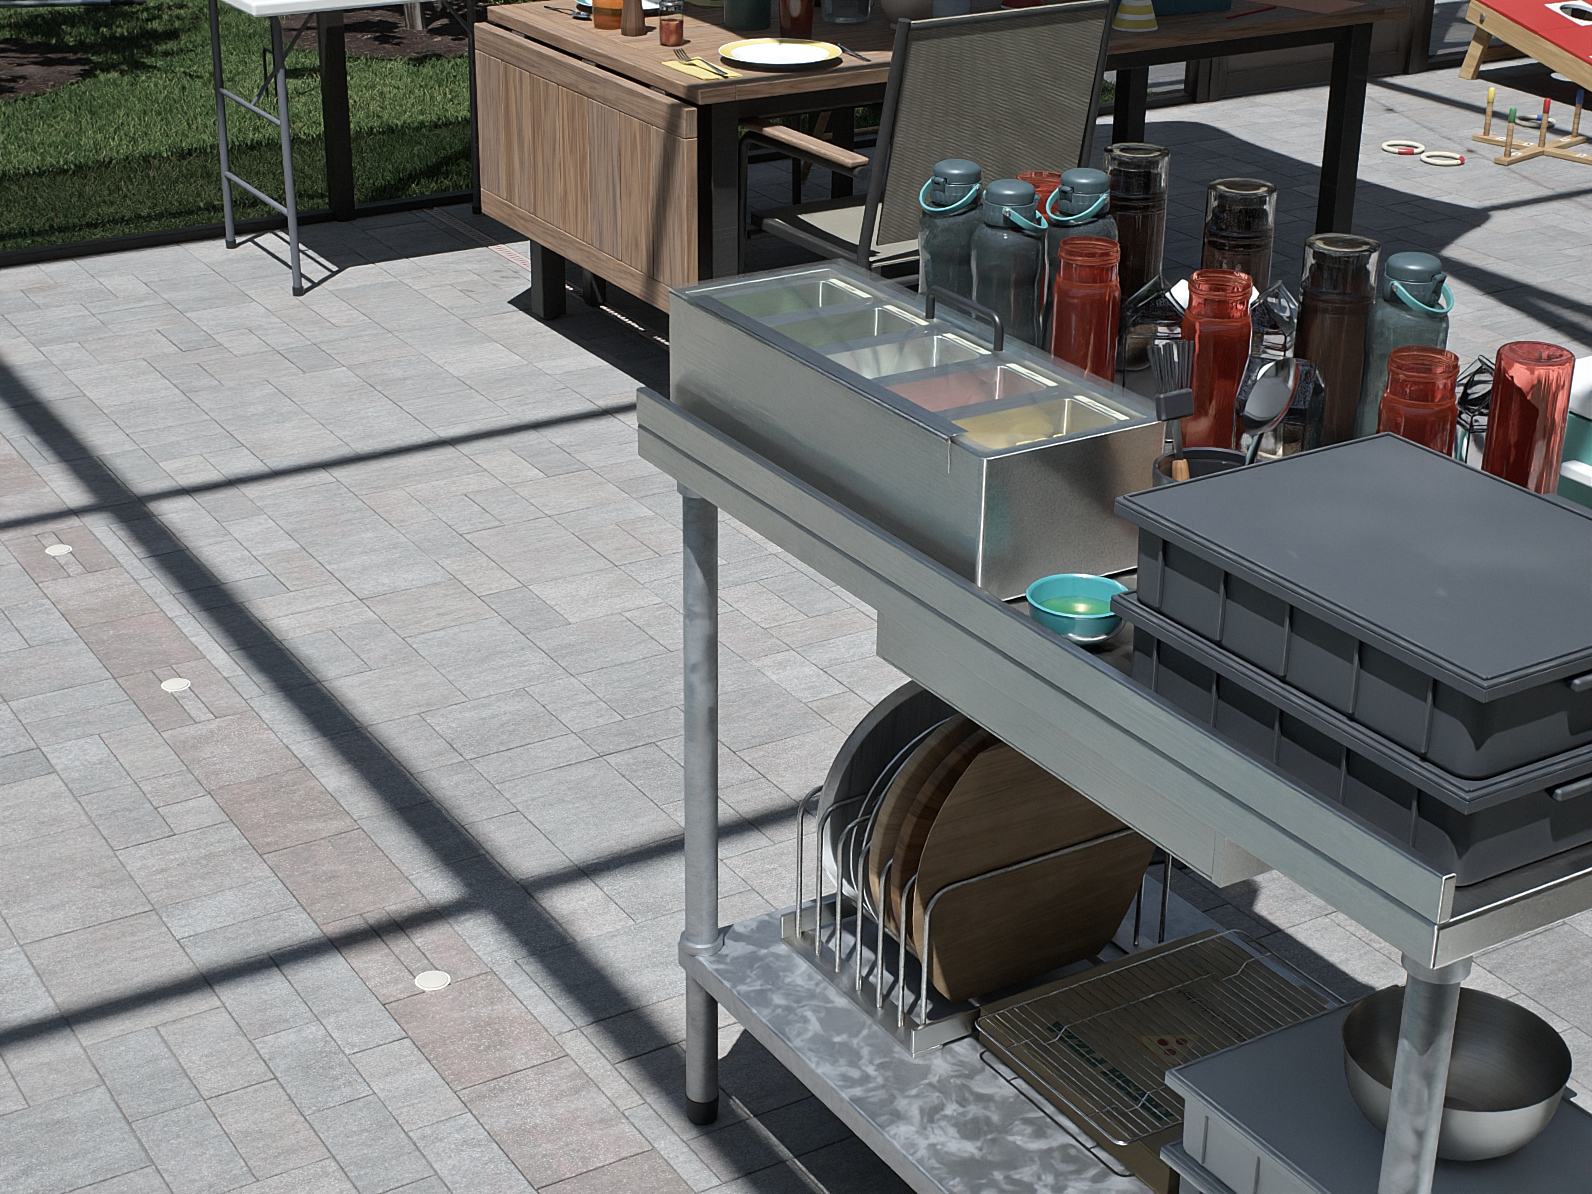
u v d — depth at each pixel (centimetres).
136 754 393.1
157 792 381.9
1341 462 212.1
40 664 422.6
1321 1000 279.9
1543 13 845.6
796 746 398.6
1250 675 194.3
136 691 413.7
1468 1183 228.2
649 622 441.5
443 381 558.7
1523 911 182.1
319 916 349.4
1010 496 222.8
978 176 272.4
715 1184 295.4
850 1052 277.0
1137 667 208.5
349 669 422.4
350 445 520.8
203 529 478.0
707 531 273.2
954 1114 266.7
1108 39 498.0
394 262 643.7
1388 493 205.7
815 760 394.3
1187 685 203.1
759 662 427.1
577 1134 303.9
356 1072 315.2
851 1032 280.6
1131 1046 267.9
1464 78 865.6
